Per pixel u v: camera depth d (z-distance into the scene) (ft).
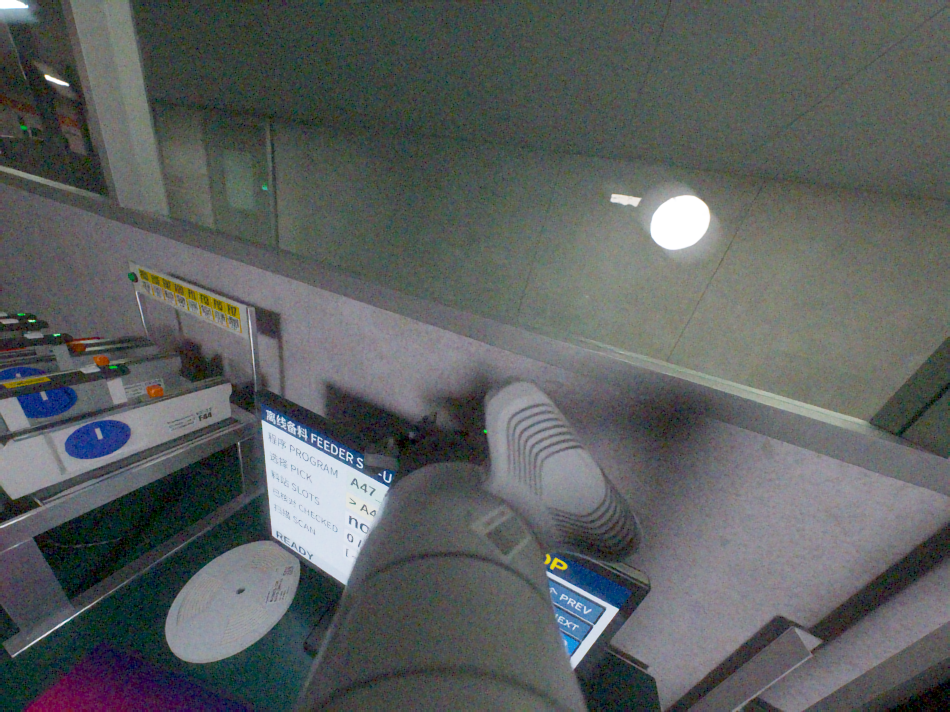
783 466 1.166
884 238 4.726
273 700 1.254
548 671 0.180
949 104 2.830
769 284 5.415
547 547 0.357
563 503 0.350
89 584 1.464
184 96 8.461
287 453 1.266
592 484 0.344
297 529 1.442
